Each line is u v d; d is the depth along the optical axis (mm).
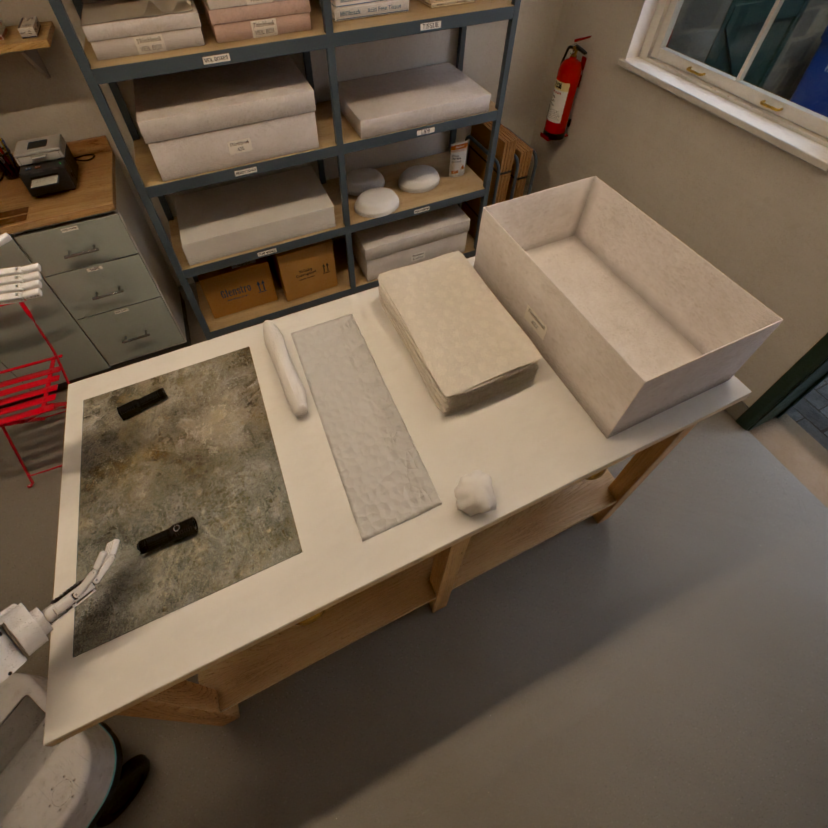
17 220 1759
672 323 1381
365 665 1646
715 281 1214
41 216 1778
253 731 1530
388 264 2725
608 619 1734
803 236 1791
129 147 2163
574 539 1922
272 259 2724
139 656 860
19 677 1298
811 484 2071
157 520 1020
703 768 1467
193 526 979
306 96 1875
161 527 1010
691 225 2220
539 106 2979
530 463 1106
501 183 2721
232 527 1009
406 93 2234
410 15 1887
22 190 1898
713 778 1451
